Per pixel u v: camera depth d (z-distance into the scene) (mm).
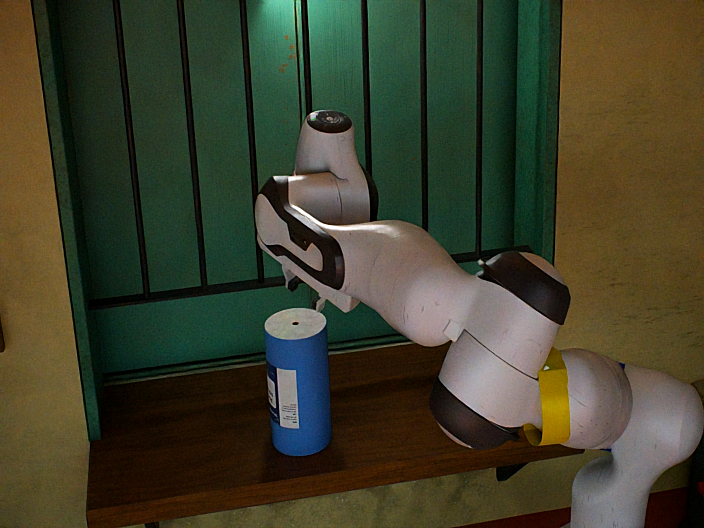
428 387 2183
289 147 2159
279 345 1929
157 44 2044
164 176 2130
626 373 1588
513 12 2157
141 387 2218
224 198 2168
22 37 1798
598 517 1633
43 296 1952
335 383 2207
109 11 2007
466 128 2219
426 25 2132
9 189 1877
